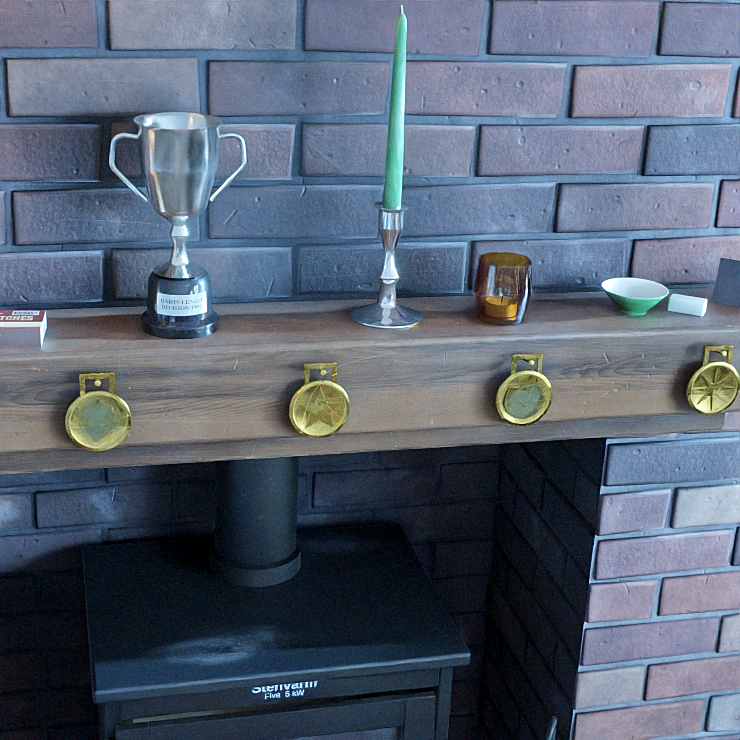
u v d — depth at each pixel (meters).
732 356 1.626
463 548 2.295
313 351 1.488
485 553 2.310
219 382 1.475
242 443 1.637
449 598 2.330
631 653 1.961
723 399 1.622
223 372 1.472
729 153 1.689
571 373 1.580
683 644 1.979
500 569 2.284
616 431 1.763
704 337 1.606
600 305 1.663
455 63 1.560
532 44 1.573
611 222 1.686
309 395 1.488
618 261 1.711
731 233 1.742
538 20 1.564
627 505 1.856
